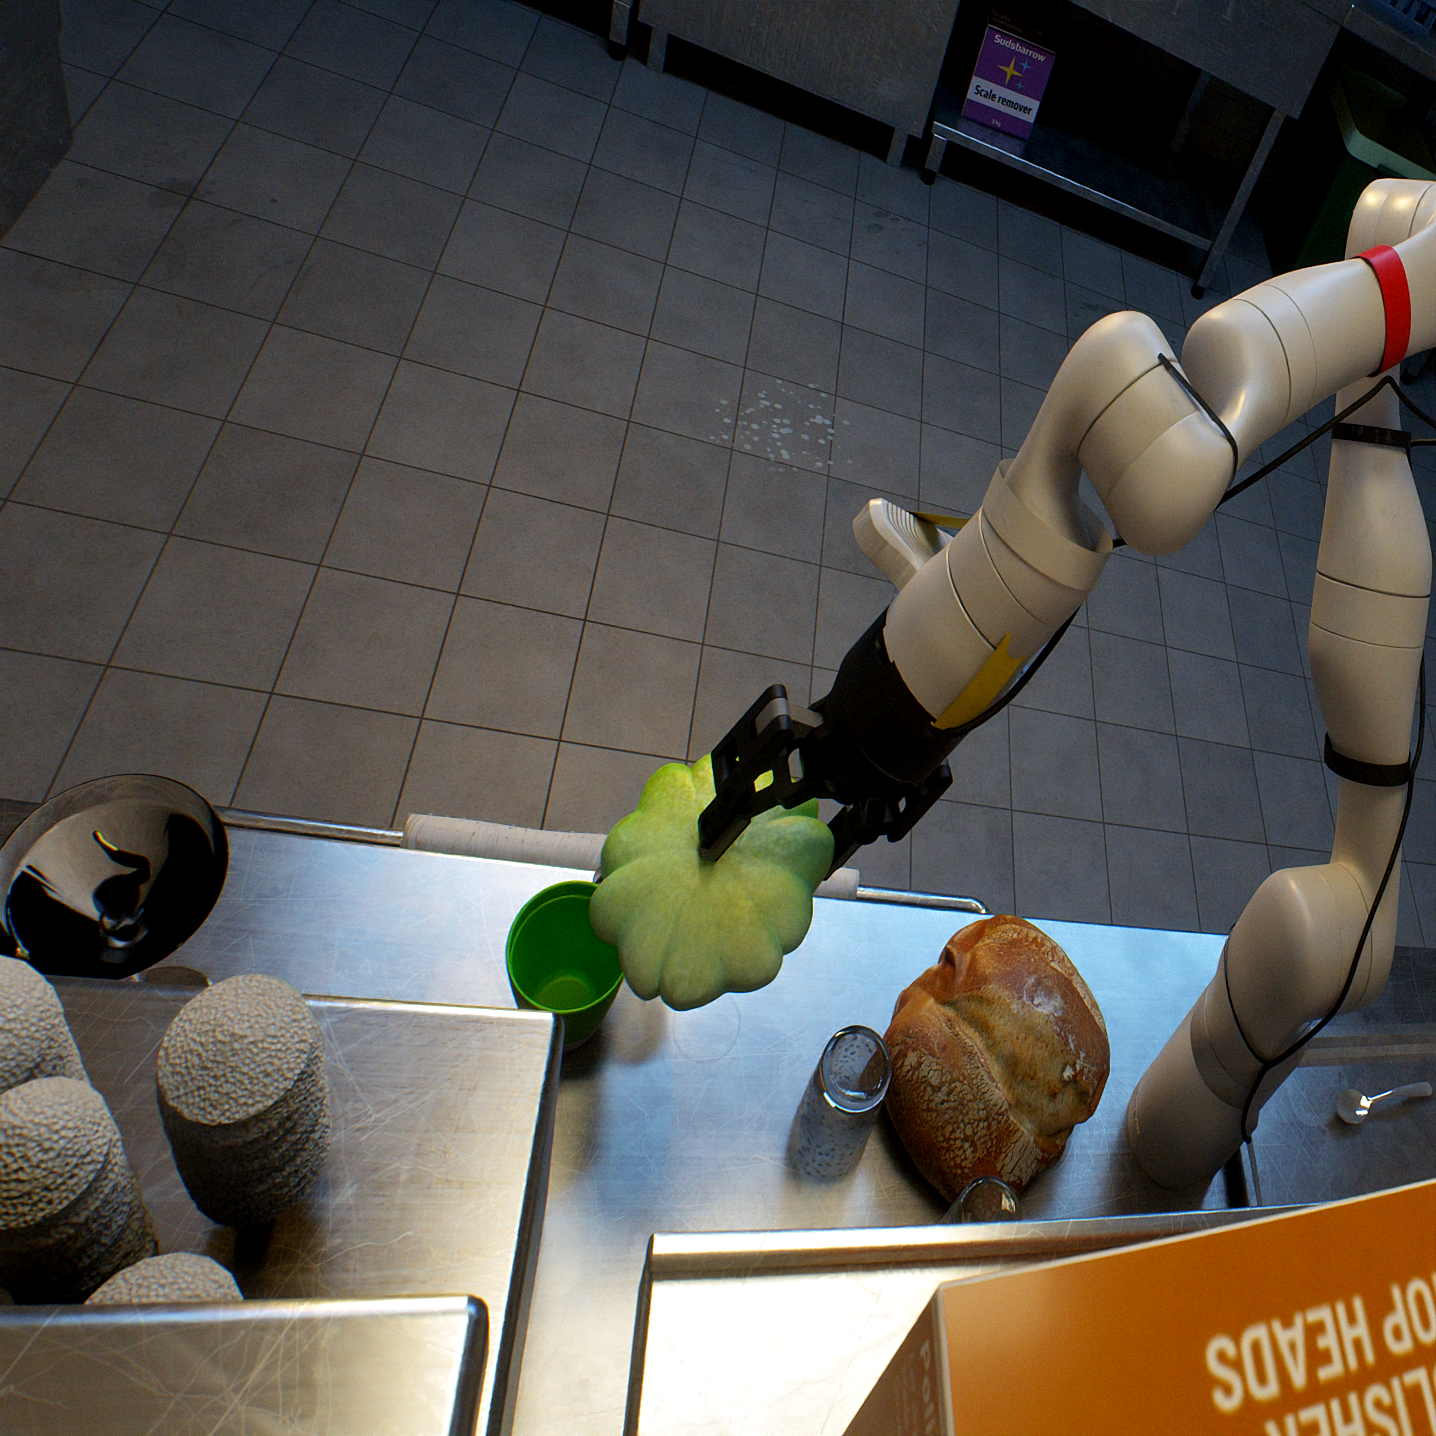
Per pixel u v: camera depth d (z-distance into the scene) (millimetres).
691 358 2302
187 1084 405
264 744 1499
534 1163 558
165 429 1630
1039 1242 440
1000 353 2863
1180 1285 323
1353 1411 331
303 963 719
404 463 1831
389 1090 536
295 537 1666
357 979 733
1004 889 2070
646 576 1987
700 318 2371
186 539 1571
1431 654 3199
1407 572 825
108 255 1710
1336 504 835
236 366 1744
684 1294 372
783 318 2508
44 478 1497
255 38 2085
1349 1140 1125
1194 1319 320
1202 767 2503
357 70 2188
